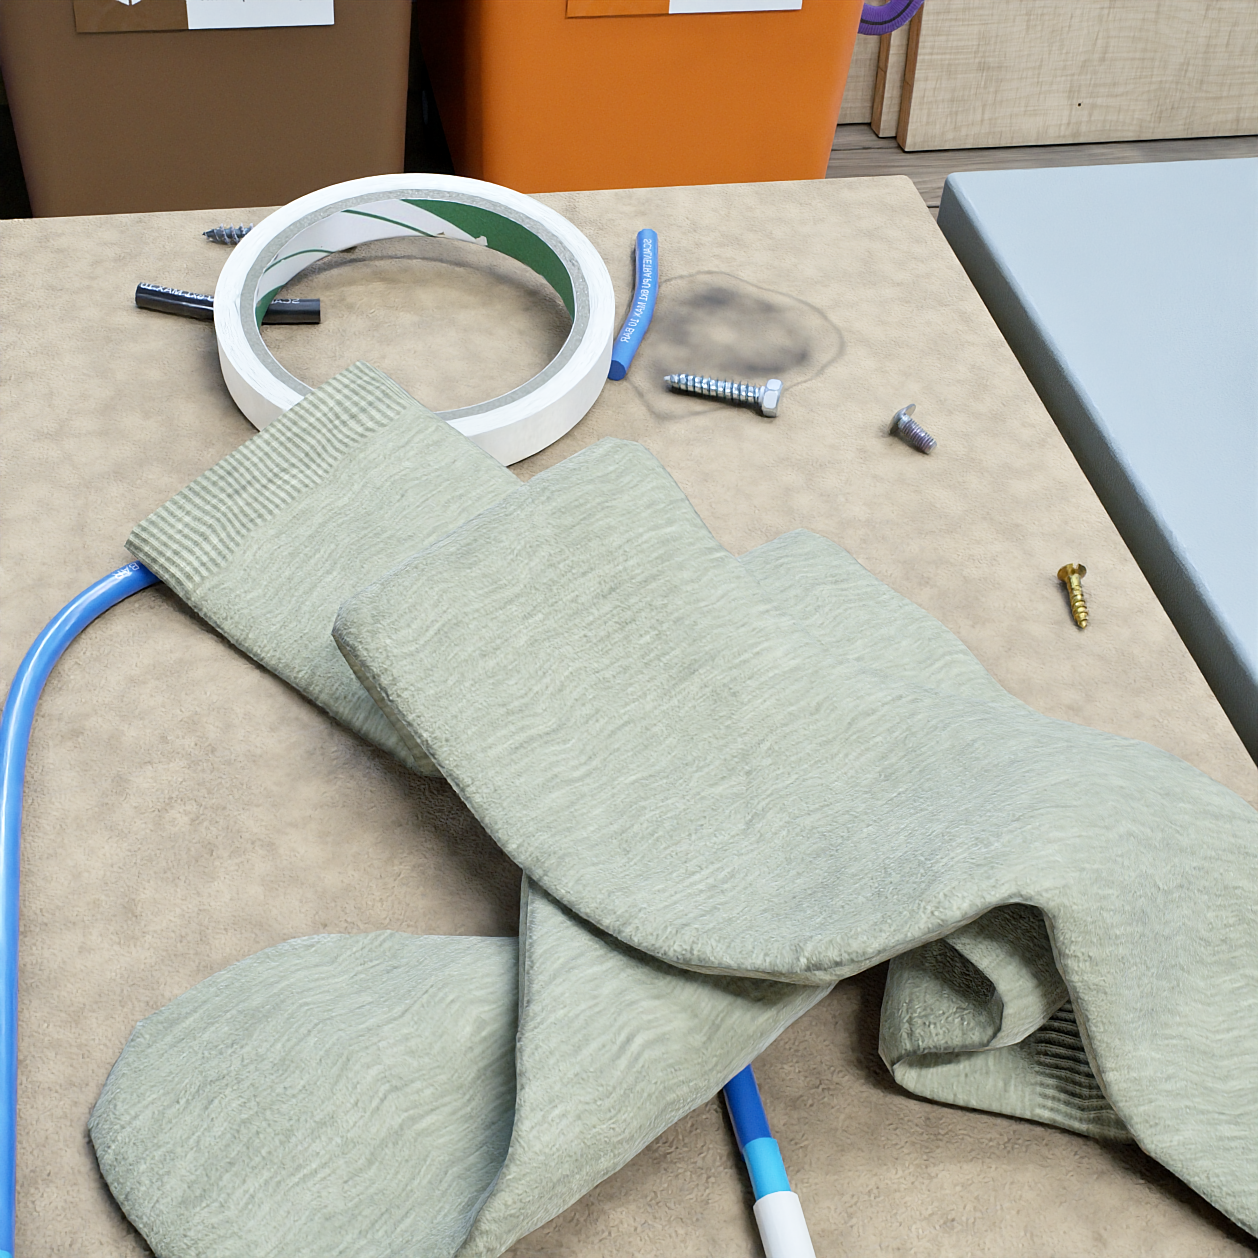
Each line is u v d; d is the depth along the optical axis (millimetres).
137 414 447
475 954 328
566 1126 292
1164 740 392
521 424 433
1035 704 397
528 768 341
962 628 412
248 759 372
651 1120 302
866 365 480
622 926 314
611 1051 301
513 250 485
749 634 356
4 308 474
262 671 390
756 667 352
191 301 472
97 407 448
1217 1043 328
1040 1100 322
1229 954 337
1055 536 436
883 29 1903
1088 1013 306
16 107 1632
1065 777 323
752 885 318
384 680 349
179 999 324
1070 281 513
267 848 357
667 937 309
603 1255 302
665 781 341
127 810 361
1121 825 318
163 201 1709
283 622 390
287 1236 292
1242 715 414
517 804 336
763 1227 301
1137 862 315
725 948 304
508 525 363
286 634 387
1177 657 410
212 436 443
